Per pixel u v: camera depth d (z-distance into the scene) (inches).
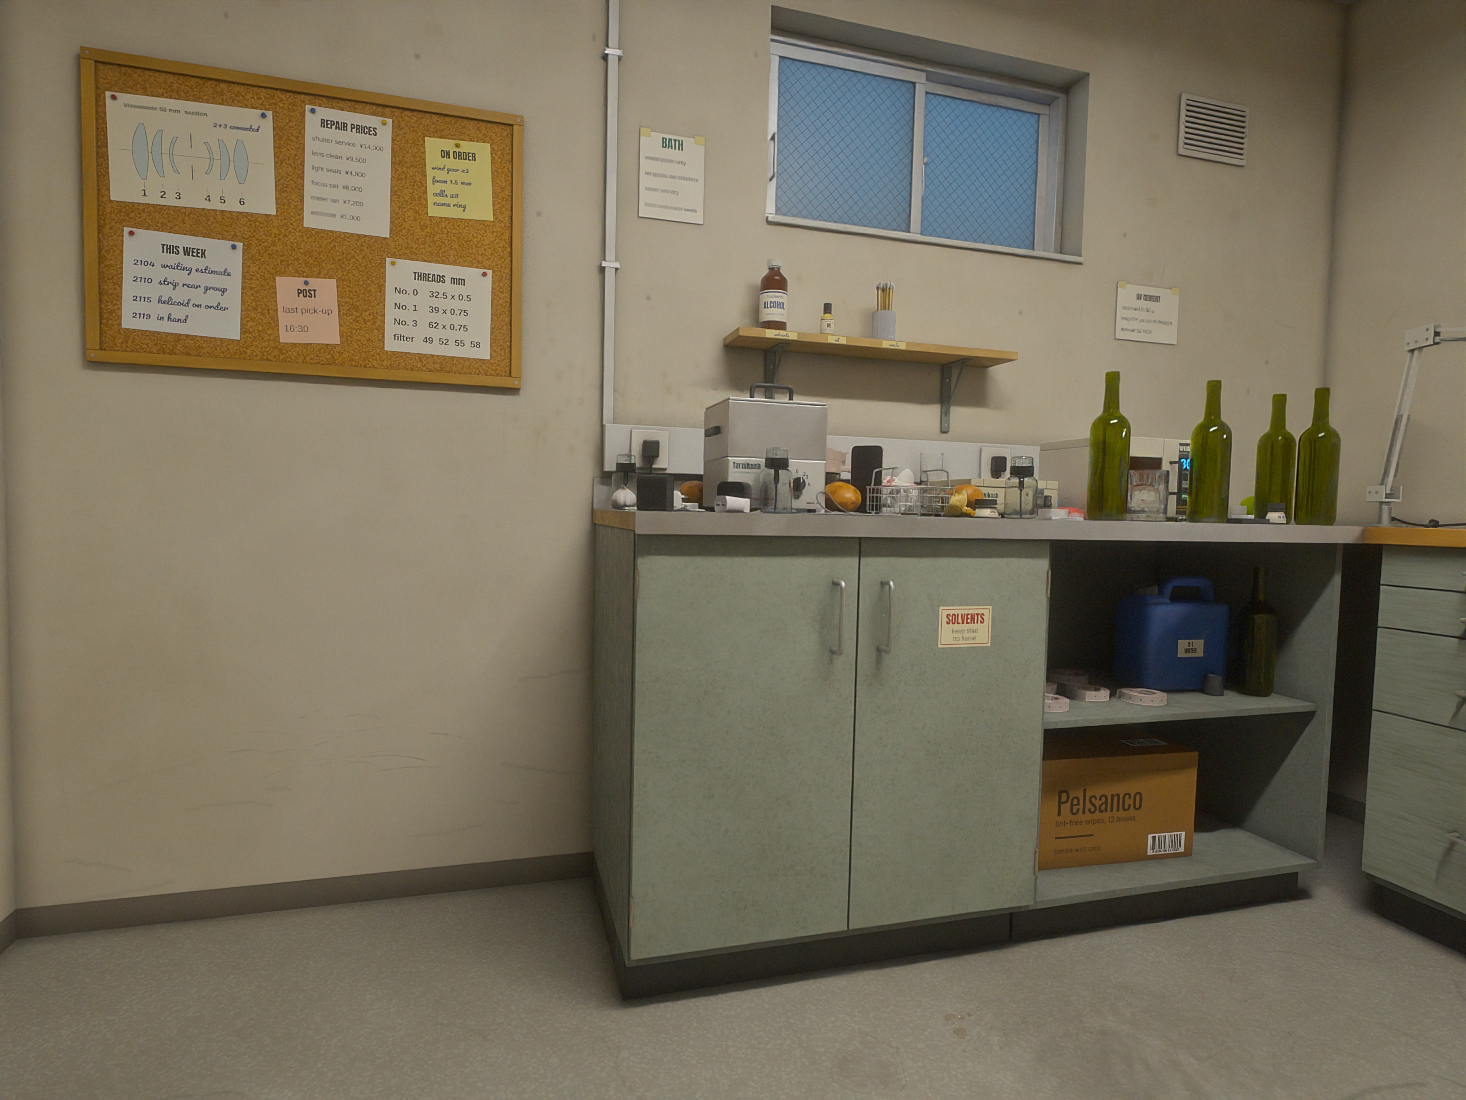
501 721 70.45
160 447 61.93
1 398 58.75
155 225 60.60
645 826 52.04
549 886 71.47
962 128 85.69
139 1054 48.77
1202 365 90.13
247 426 63.53
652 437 70.58
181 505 62.55
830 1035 52.00
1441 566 62.81
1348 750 92.42
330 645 66.17
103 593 61.41
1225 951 63.23
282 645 65.15
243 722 64.67
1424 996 57.80
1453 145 82.68
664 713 51.96
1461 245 81.94
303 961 58.99
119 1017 52.19
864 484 66.38
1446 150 83.29
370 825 67.86
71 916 62.00
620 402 71.81
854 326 77.83
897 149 82.33
